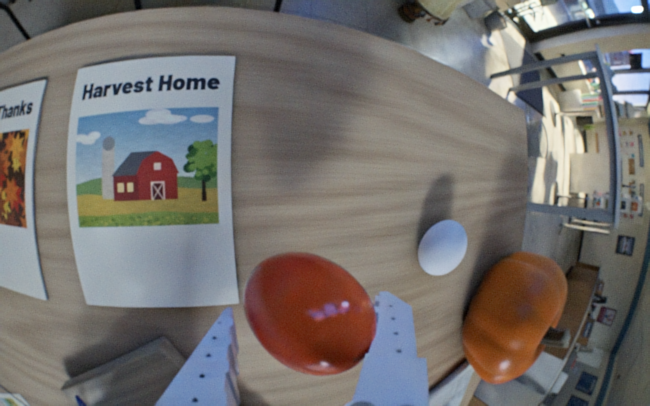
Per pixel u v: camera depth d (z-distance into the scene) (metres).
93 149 0.121
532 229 1.877
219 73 0.148
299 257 0.100
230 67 0.150
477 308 0.236
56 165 0.112
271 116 0.167
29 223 0.101
